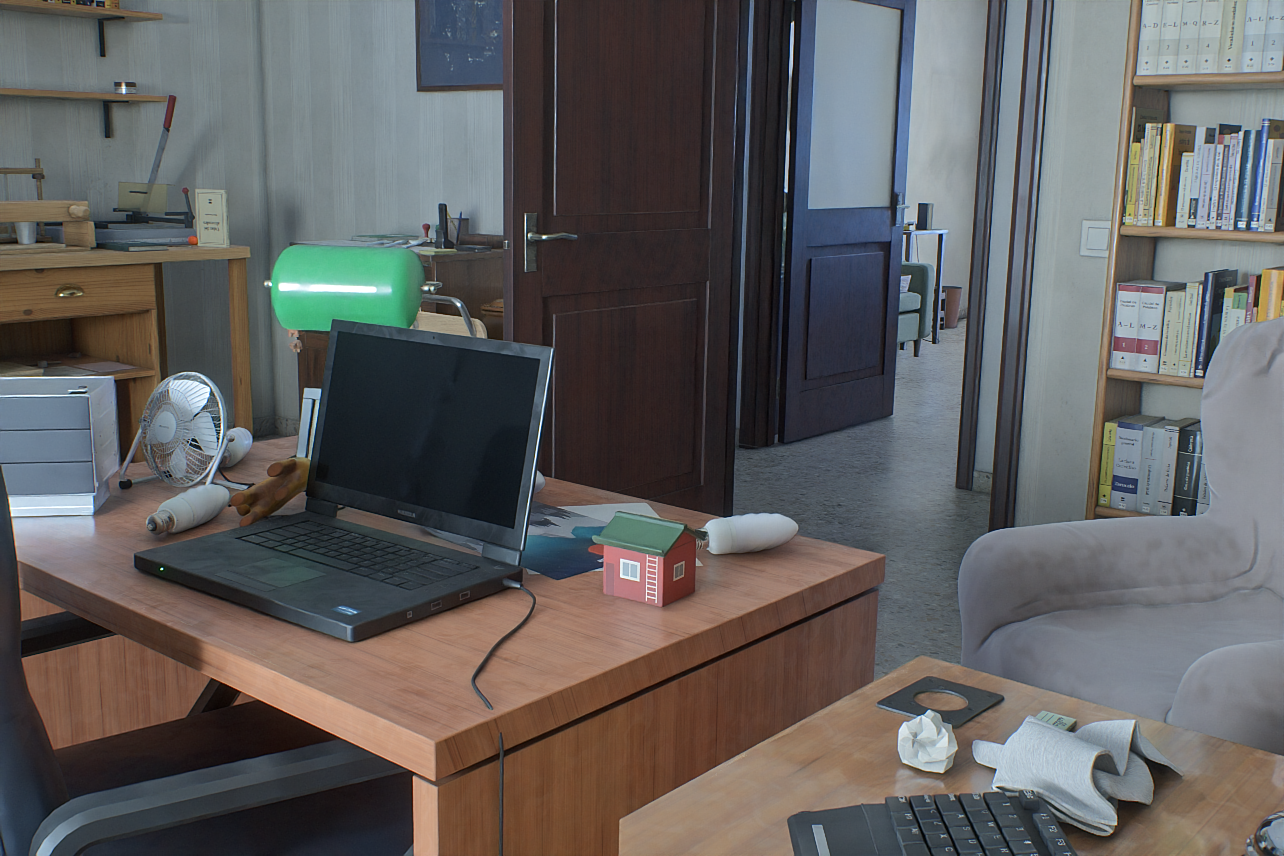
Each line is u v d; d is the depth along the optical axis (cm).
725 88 400.5
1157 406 337.0
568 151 354.0
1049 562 231.8
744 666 145.5
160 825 118.8
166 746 159.6
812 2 554.5
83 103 504.1
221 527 172.2
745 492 502.0
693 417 412.5
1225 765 115.9
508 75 335.4
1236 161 293.4
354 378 169.0
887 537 445.4
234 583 143.9
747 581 154.1
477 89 476.3
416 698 119.4
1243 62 289.9
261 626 136.7
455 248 460.2
